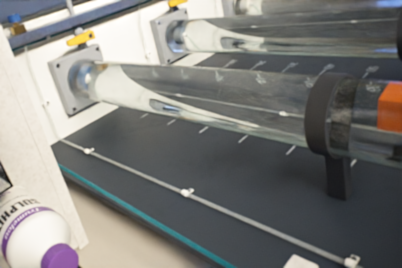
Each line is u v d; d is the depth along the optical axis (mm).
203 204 559
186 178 632
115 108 1025
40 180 531
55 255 370
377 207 471
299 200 517
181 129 808
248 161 634
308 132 439
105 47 981
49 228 404
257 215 510
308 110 435
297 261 244
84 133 917
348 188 493
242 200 546
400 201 471
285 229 475
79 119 952
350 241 434
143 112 949
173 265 522
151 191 622
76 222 580
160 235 536
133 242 584
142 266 534
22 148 508
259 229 485
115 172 708
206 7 1232
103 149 810
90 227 645
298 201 516
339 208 485
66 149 857
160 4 1094
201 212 544
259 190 557
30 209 424
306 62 994
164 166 685
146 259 545
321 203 501
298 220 483
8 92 487
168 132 810
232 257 454
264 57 1115
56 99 902
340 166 476
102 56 943
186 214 548
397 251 407
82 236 591
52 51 882
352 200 493
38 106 873
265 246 457
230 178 602
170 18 1087
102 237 613
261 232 480
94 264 561
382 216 456
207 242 487
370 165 548
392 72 813
